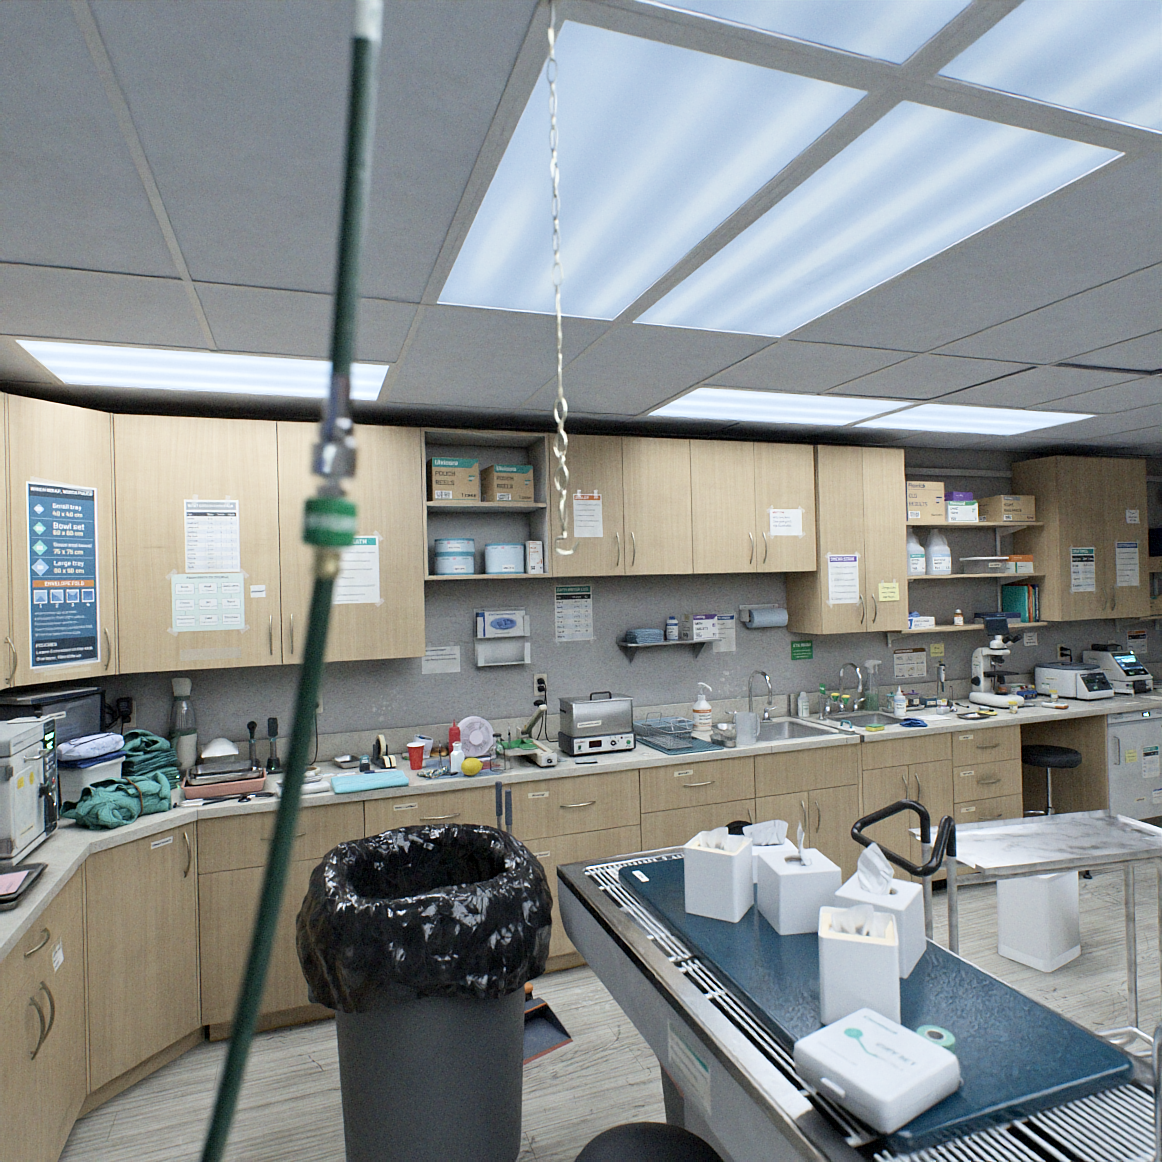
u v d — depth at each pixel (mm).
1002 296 2259
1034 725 4974
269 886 456
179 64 1178
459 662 3851
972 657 4811
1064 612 4820
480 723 3595
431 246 1831
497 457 3912
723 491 4002
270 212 1647
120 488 3069
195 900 2875
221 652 3185
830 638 4615
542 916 2068
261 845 2962
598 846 3432
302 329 2393
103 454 3024
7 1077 1868
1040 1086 1167
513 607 3947
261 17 1085
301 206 1624
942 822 2121
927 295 2235
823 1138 1110
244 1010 463
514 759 3550
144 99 1259
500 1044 2043
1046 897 3291
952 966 1529
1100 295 2271
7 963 1885
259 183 1528
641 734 4016
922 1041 1196
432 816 3184
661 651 4233
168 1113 2539
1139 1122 1132
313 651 445
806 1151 1100
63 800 2824
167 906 2773
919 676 4837
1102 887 4154
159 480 3116
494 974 1927
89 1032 2517
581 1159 1554
